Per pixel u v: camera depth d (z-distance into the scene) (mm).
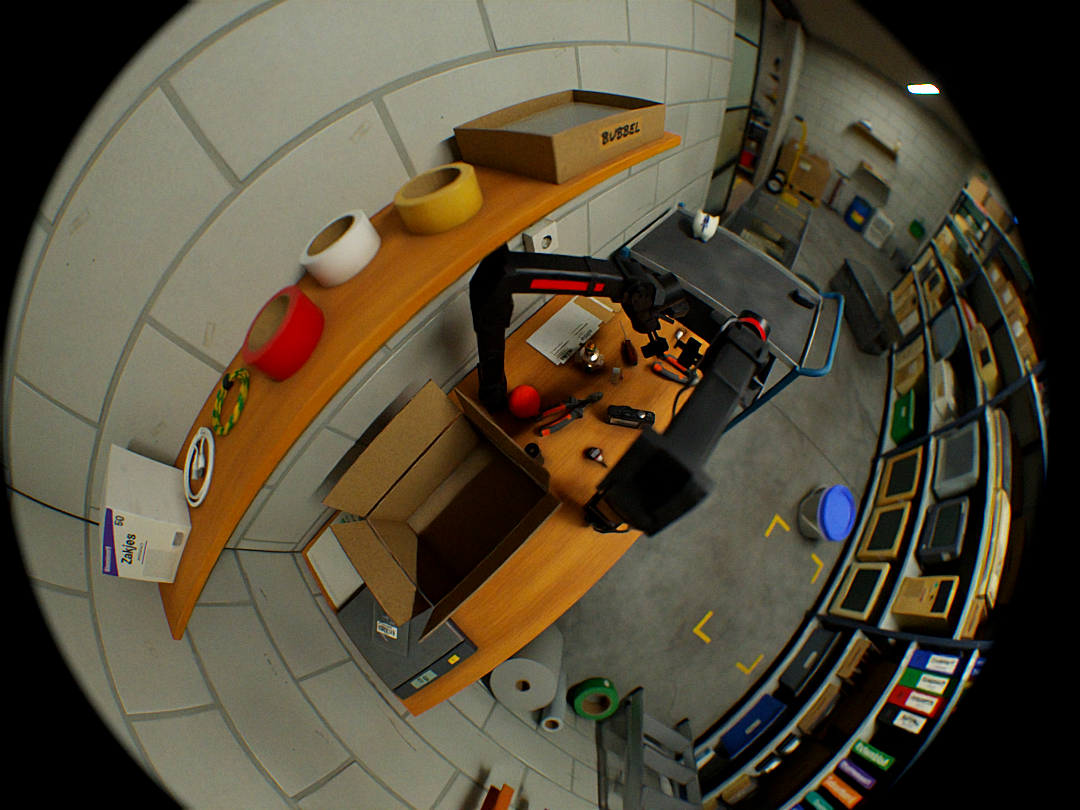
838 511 935
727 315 780
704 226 840
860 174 1304
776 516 1222
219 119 99
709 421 257
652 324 569
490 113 331
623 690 1043
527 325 866
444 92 280
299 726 245
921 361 801
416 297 270
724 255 872
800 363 676
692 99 591
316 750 218
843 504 938
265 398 263
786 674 725
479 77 286
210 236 195
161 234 129
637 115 281
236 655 271
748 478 1342
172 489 222
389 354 600
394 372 642
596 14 230
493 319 438
